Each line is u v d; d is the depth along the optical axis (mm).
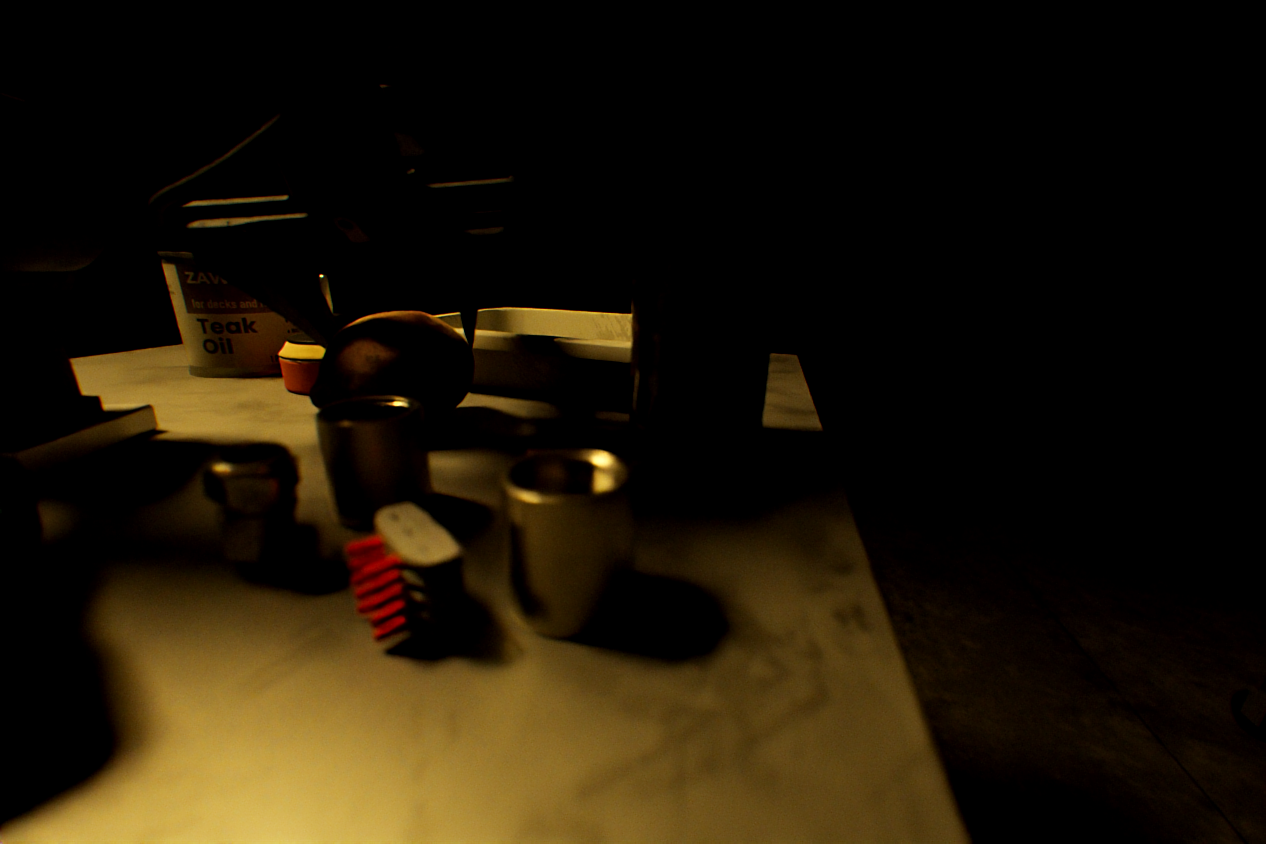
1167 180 2557
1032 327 2851
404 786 109
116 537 199
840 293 6070
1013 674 1272
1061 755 1071
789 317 6271
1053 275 2762
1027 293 2810
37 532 183
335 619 157
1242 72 4378
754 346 267
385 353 282
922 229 3337
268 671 137
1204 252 4953
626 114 2979
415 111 332
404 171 277
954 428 3090
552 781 110
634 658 144
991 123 2628
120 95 1306
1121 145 2565
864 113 5378
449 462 276
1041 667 1298
